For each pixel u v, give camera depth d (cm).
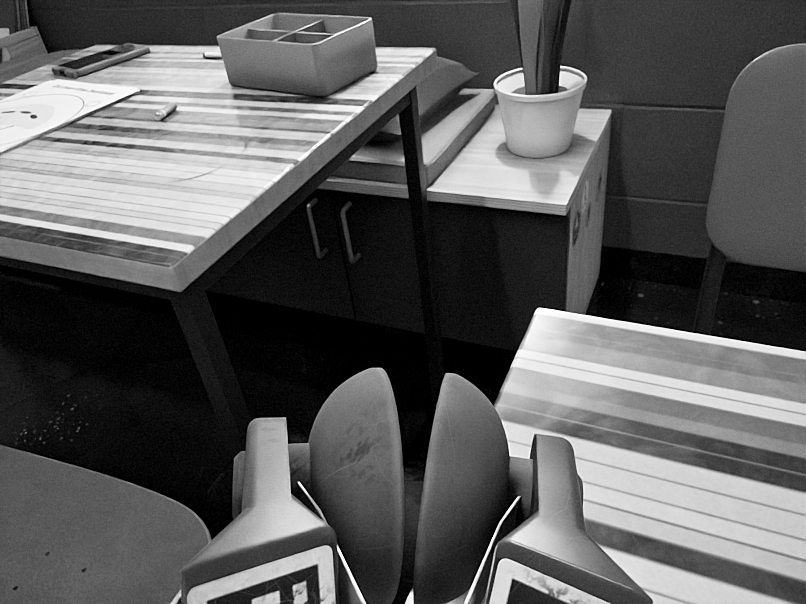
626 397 38.1
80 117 91.4
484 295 137.7
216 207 64.2
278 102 87.5
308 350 161.6
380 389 10.6
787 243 63.9
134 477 134.9
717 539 30.4
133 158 77.2
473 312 141.7
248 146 76.1
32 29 196.5
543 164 128.6
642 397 37.9
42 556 69.5
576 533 8.6
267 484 9.1
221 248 61.8
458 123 137.4
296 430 140.4
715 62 133.1
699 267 160.3
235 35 94.6
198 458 137.1
